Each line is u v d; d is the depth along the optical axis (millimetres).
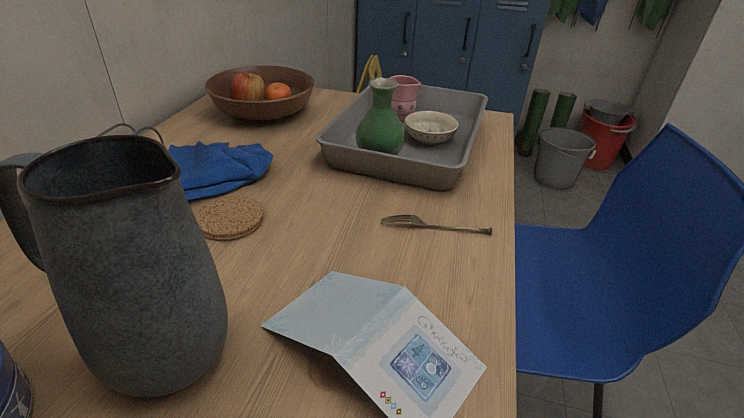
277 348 474
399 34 2153
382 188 747
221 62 1140
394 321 458
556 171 2114
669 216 824
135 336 340
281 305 524
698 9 1889
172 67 962
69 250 296
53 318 497
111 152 359
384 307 465
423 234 646
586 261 1013
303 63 1667
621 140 2249
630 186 946
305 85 1008
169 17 924
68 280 310
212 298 389
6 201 356
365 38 2210
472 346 484
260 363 458
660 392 1267
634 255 903
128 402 418
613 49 2326
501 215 692
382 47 2212
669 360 1359
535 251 1062
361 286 517
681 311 719
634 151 2294
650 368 1333
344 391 434
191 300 360
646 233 880
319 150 853
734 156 2023
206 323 385
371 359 424
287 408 418
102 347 342
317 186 745
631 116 2314
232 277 560
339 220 668
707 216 730
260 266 578
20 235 377
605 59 2363
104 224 291
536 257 1048
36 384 430
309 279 561
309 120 969
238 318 506
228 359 460
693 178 786
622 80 2399
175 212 331
